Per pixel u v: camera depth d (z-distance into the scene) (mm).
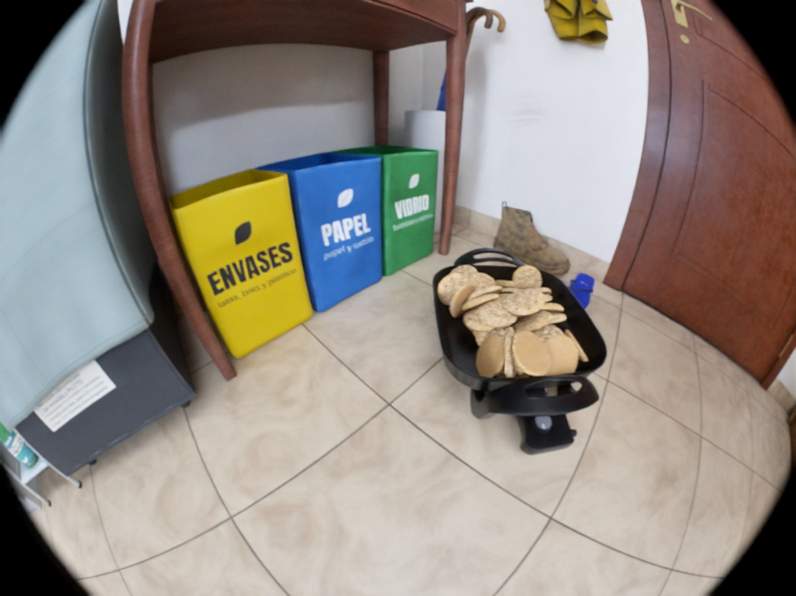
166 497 236
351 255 612
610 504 245
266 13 254
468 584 195
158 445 309
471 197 1010
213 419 384
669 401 369
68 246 120
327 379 482
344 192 530
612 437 344
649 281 624
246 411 409
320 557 227
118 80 162
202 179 532
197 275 375
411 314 636
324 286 602
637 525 192
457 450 370
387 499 308
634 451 308
